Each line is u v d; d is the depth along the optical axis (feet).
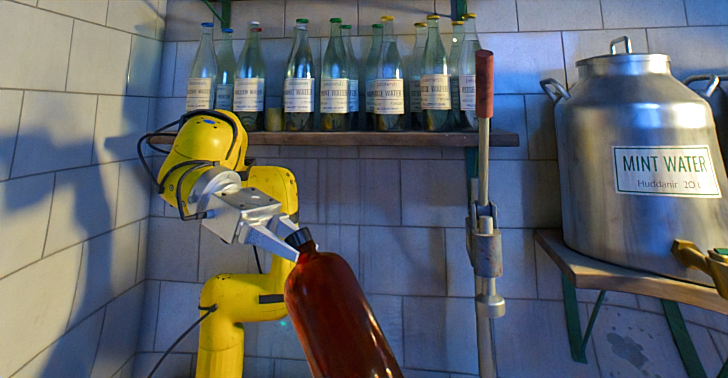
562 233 3.189
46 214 2.749
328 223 3.582
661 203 2.443
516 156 3.493
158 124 3.966
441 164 3.559
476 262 2.457
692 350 3.078
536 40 3.665
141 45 3.807
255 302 2.654
